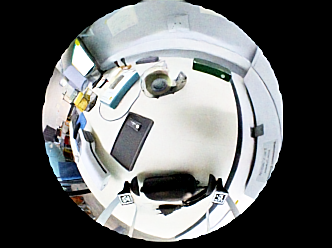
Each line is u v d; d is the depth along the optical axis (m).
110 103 0.162
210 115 0.132
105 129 0.170
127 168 0.115
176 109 0.151
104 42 0.163
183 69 0.204
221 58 0.163
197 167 0.103
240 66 0.118
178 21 0.077
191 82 0.174
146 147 0.133
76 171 0.235
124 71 0.290
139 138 0.135
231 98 0.135
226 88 0.149
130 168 0.110
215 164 0.096
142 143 0.128
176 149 0.122
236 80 0.155
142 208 0.076
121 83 0.186
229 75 0.131
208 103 0.143
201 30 0.089
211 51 0.150
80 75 0.428
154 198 0.065
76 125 0.192
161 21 0.089
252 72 0.067
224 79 0.156
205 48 0.152
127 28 0.112
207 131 0.123
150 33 0.157
